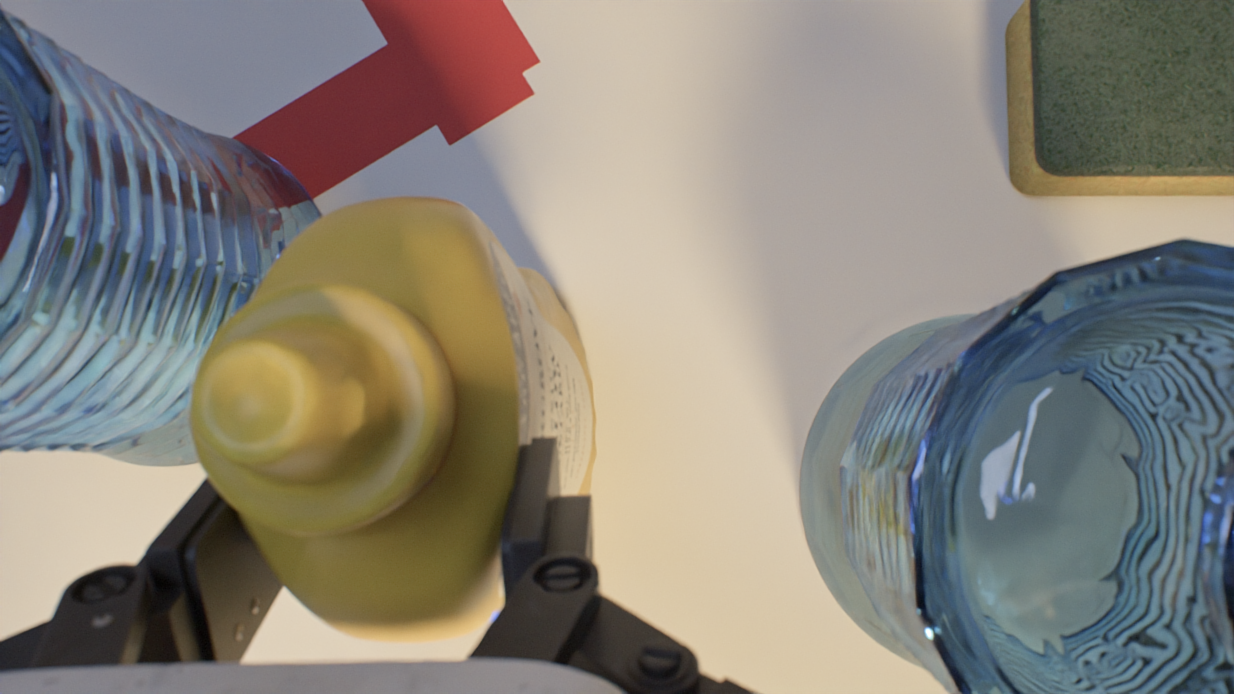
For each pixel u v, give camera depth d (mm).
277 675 117
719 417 312
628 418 314
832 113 322
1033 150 293
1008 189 315
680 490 310
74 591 147
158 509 319
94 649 133
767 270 317
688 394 314
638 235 321
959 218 315
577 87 328
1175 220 311
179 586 155
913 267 314
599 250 321
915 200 317
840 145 320
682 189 321
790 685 302
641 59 327
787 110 323
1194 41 285
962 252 314
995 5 323
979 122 318
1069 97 285
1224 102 282
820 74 323
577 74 328
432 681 116
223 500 168
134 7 340
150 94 336
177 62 337
